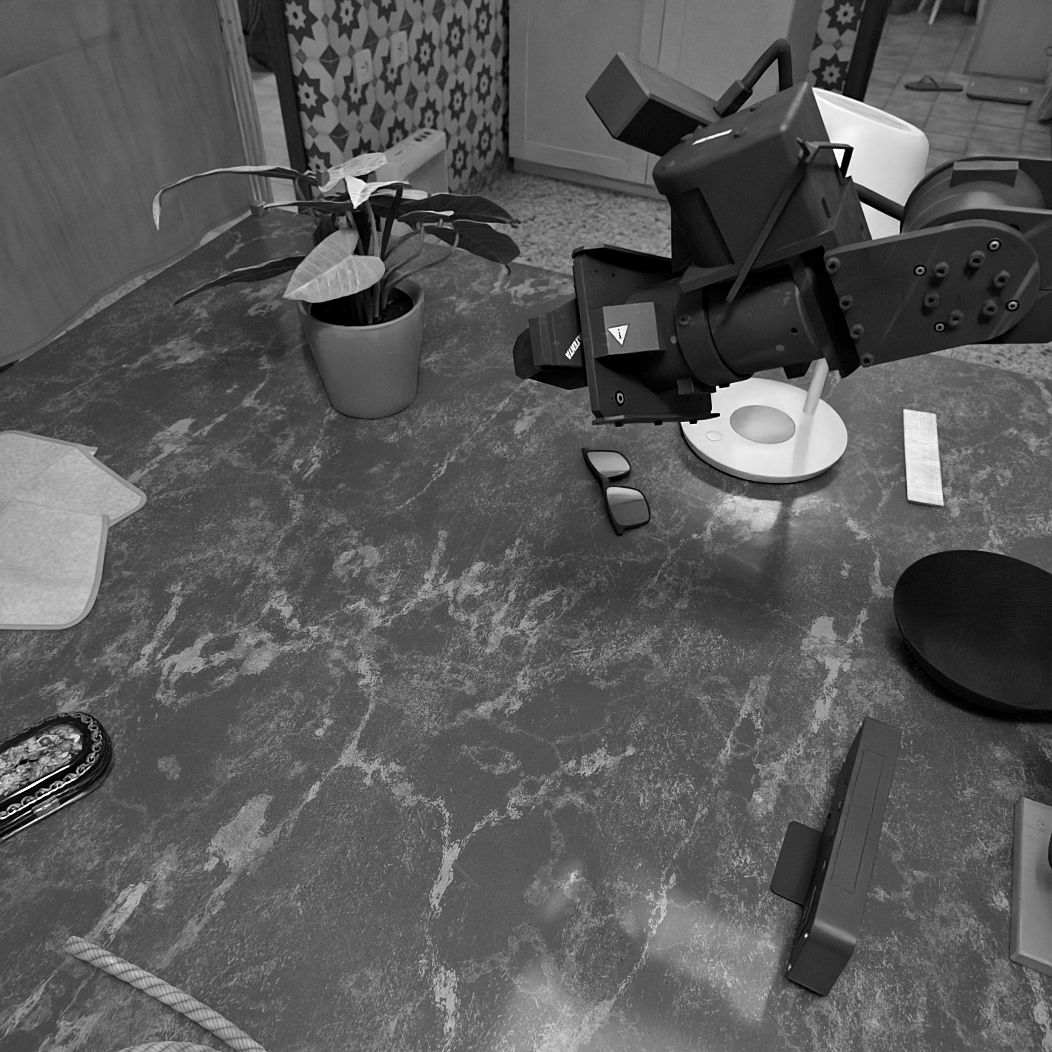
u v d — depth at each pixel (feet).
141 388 3.599
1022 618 2.743
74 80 3.656
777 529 3.070
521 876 2.167
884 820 2.294
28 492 3.071
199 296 4.131
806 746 2.446
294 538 2.995
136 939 2.050
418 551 2.961
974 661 2.664
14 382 3.610
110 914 2.089
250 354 3.793
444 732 2.456
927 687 2.599
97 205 3.931
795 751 2.434
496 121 11.385
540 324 1.484
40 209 3.648
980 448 3.415
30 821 2.217
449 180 10.747
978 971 2.035
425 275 4.320
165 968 2.005
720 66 10.060
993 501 3.195
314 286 2.932
